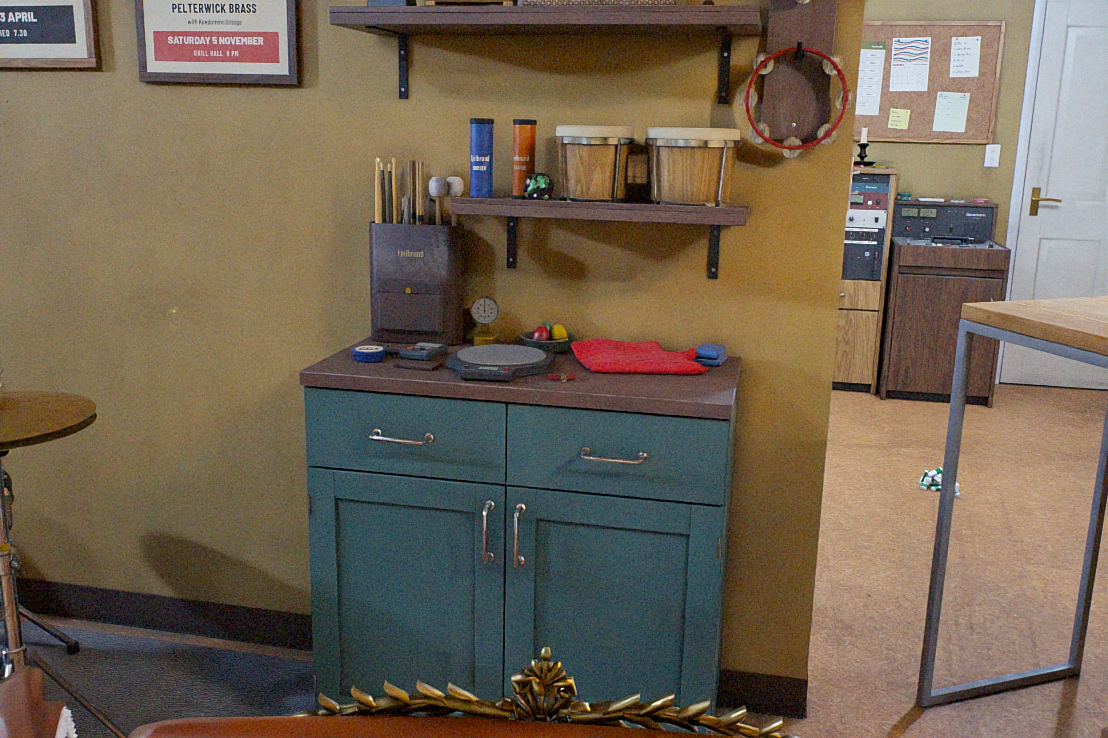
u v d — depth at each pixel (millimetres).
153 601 2765
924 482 4022
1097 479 2538
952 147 5502
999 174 5480
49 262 2611
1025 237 5534
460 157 2317
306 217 2430
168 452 2656
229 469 2627
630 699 471
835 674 2626
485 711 476
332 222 2418
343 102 2349
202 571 2714
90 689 2474
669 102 2190
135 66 2442
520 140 2177
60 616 2839
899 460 4349
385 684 479
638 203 2201
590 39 2198
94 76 2471
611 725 476
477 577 2081
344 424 2071
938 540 2392
